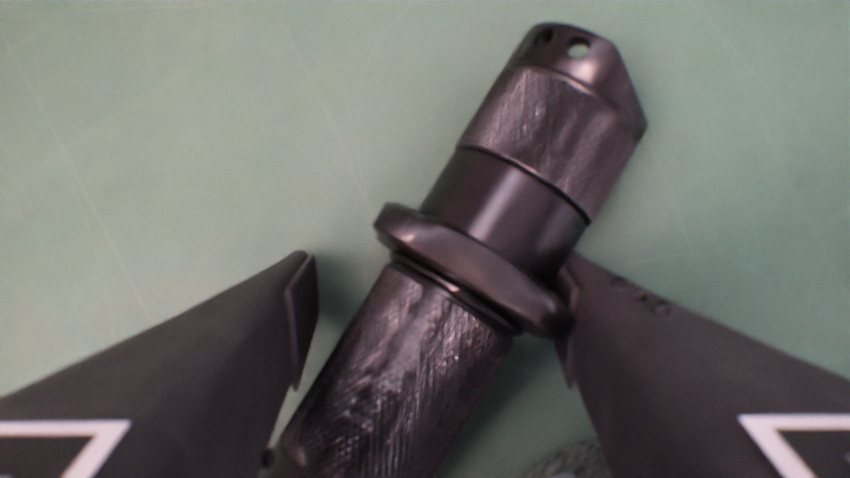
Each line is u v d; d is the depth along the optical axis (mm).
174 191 141
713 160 142
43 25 142
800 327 141
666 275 141
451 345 110
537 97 114
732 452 61
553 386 140
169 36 142
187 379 75
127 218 141
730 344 80
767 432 60
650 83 142
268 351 98
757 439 59
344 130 142
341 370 113
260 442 93
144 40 142
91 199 141
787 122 142
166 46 142
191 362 78
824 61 142
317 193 141
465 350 111
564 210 113
